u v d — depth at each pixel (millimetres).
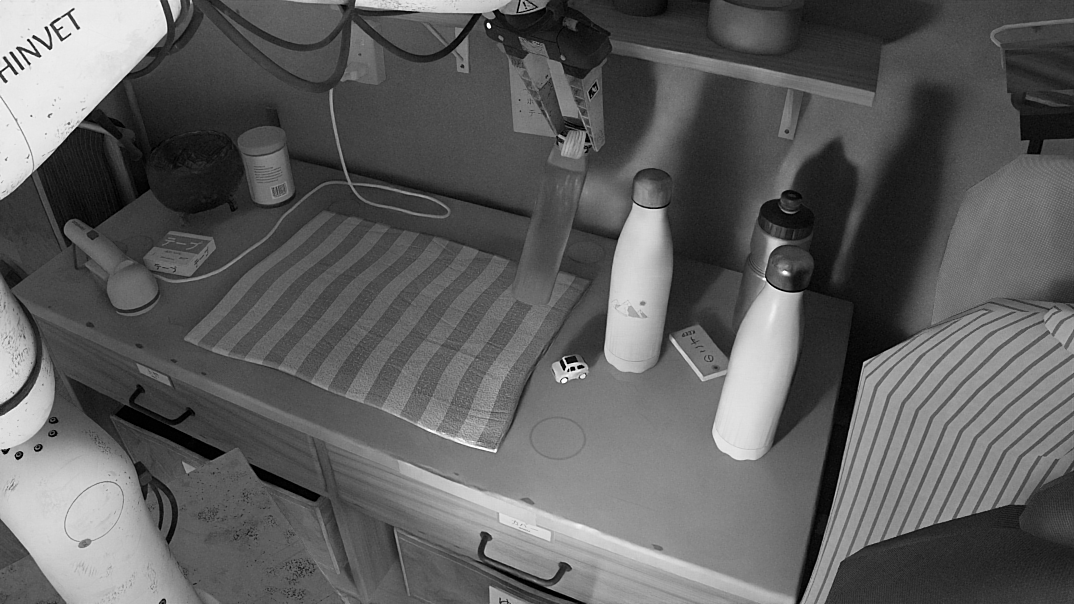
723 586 741
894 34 867
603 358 974
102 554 509
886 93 912
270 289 1057
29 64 293
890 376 329
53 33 295
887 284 1064
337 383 918
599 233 1223
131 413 1247
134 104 1295
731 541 766
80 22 302
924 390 319
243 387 923
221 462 855
